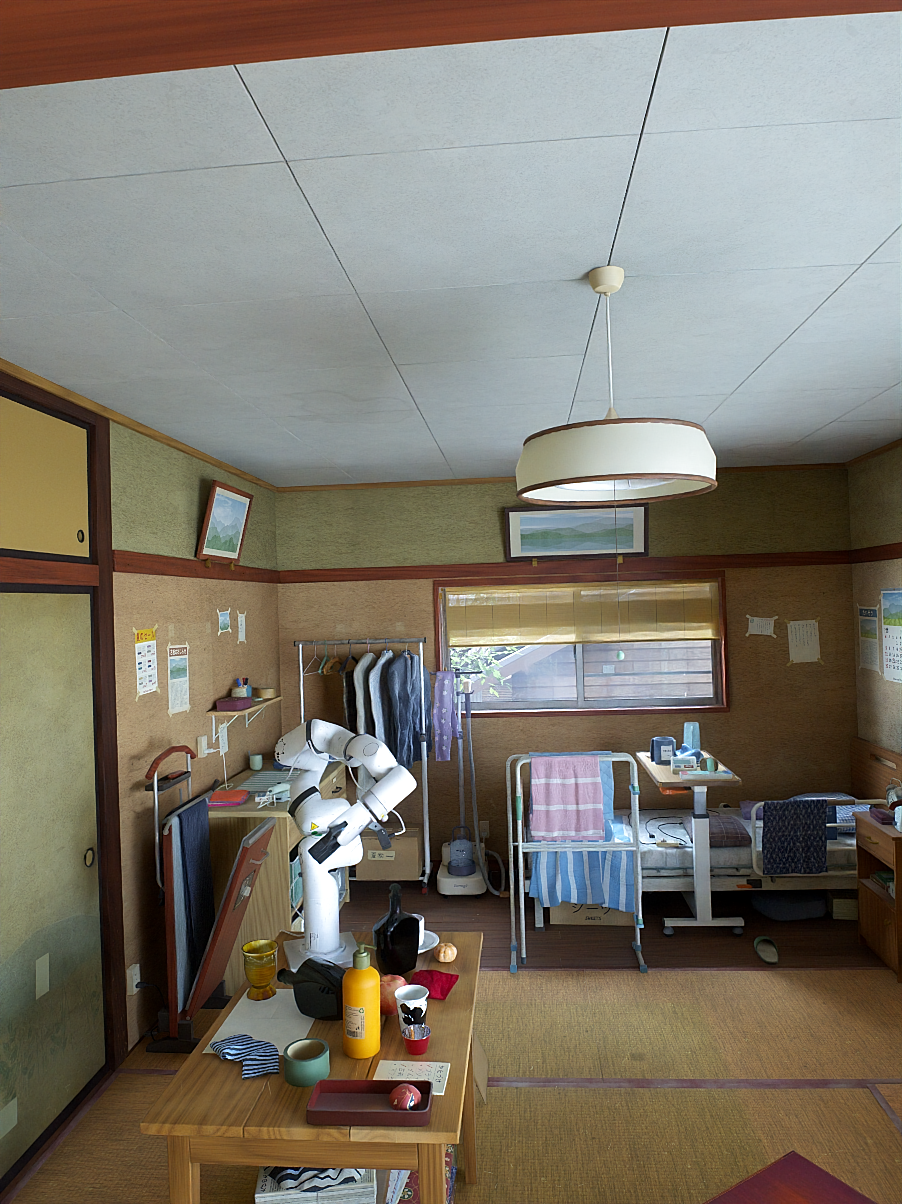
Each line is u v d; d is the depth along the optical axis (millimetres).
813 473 4844
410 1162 1476
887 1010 3124
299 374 2657
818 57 1143
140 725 3215
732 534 4879
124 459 3156
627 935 3937
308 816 2236
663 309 2157
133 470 3228
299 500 5101
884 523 4361
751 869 3969
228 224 1600
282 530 5107
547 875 4013
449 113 1259
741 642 4866
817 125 1315
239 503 4166
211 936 3010
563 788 3652
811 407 3352
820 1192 1428
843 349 2557
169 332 2211
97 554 2913
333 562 5078
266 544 4909
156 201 1498
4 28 142
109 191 1454
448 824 4995
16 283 1842
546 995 3361
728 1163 2305
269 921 3408
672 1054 2884
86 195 1464
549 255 1798
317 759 2356
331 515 5083
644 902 4359
